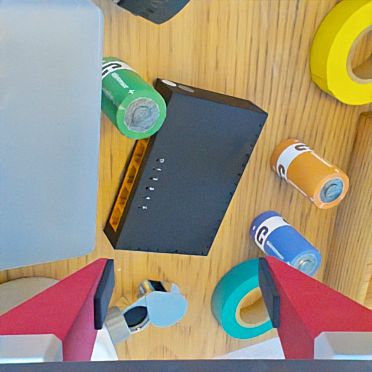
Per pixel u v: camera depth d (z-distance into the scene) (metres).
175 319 0.417
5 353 0.110
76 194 0.270
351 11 0.353
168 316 0.412
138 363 0.099
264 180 0.409
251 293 0.430
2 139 0.244
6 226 0.264
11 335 0.117
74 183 0.267
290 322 0.150
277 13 0.351
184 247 0.376
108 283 0.181
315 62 0.371
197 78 0.349
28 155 0.252
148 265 0.402
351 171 0.432
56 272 0.374
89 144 0.261
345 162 0.433
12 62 0.232
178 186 0.351
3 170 0.251
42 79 0.239
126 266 0.395
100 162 0.349
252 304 0.464
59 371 0.097
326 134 0.412
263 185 0.411
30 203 0.264
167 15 0.262
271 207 0.424
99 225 0.370
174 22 0.327
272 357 1.788
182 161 0.344
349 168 0.434
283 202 0.426
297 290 0.157
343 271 0.460
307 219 0.445
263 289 0.184
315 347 0.117
